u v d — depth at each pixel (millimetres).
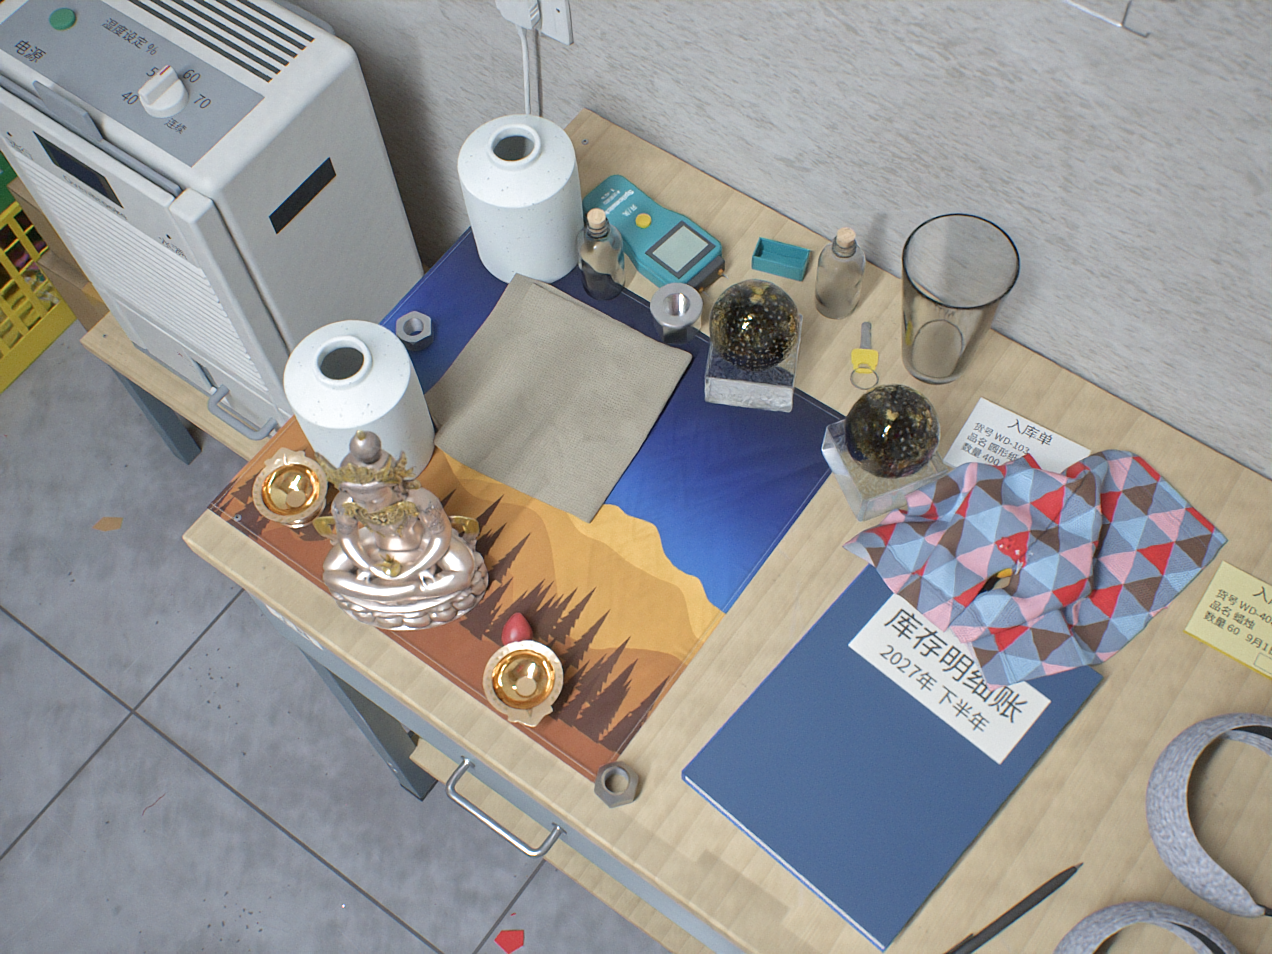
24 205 2019
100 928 1901
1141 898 1036
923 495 1141
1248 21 860
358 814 1955
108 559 2140
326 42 1379
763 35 1145
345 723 2013
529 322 1267
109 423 2244
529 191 1183
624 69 1302
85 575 2130
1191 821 1058
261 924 1895
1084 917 1031
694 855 1062
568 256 1272
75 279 2125
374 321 1674
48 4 1414
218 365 1669
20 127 1409
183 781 1985
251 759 1995
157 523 2164
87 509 2179
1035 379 1229
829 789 1058
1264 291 1025
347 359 1179
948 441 1206
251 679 2047
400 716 1249
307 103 1360
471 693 1123
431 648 1141
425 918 1890
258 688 2041
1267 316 1043
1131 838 1055
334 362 1175
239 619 2089
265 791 1974
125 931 1898
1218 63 897
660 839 1068
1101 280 1124
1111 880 1042
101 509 2178
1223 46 885
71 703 2042
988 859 1052
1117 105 974
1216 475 1182
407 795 1964
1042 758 1084
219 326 1531
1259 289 1026
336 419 1097
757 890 1049
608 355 1250
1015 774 1057
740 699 1114
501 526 1186
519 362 1251
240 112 1343
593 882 1744
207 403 1857
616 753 1097
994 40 997
